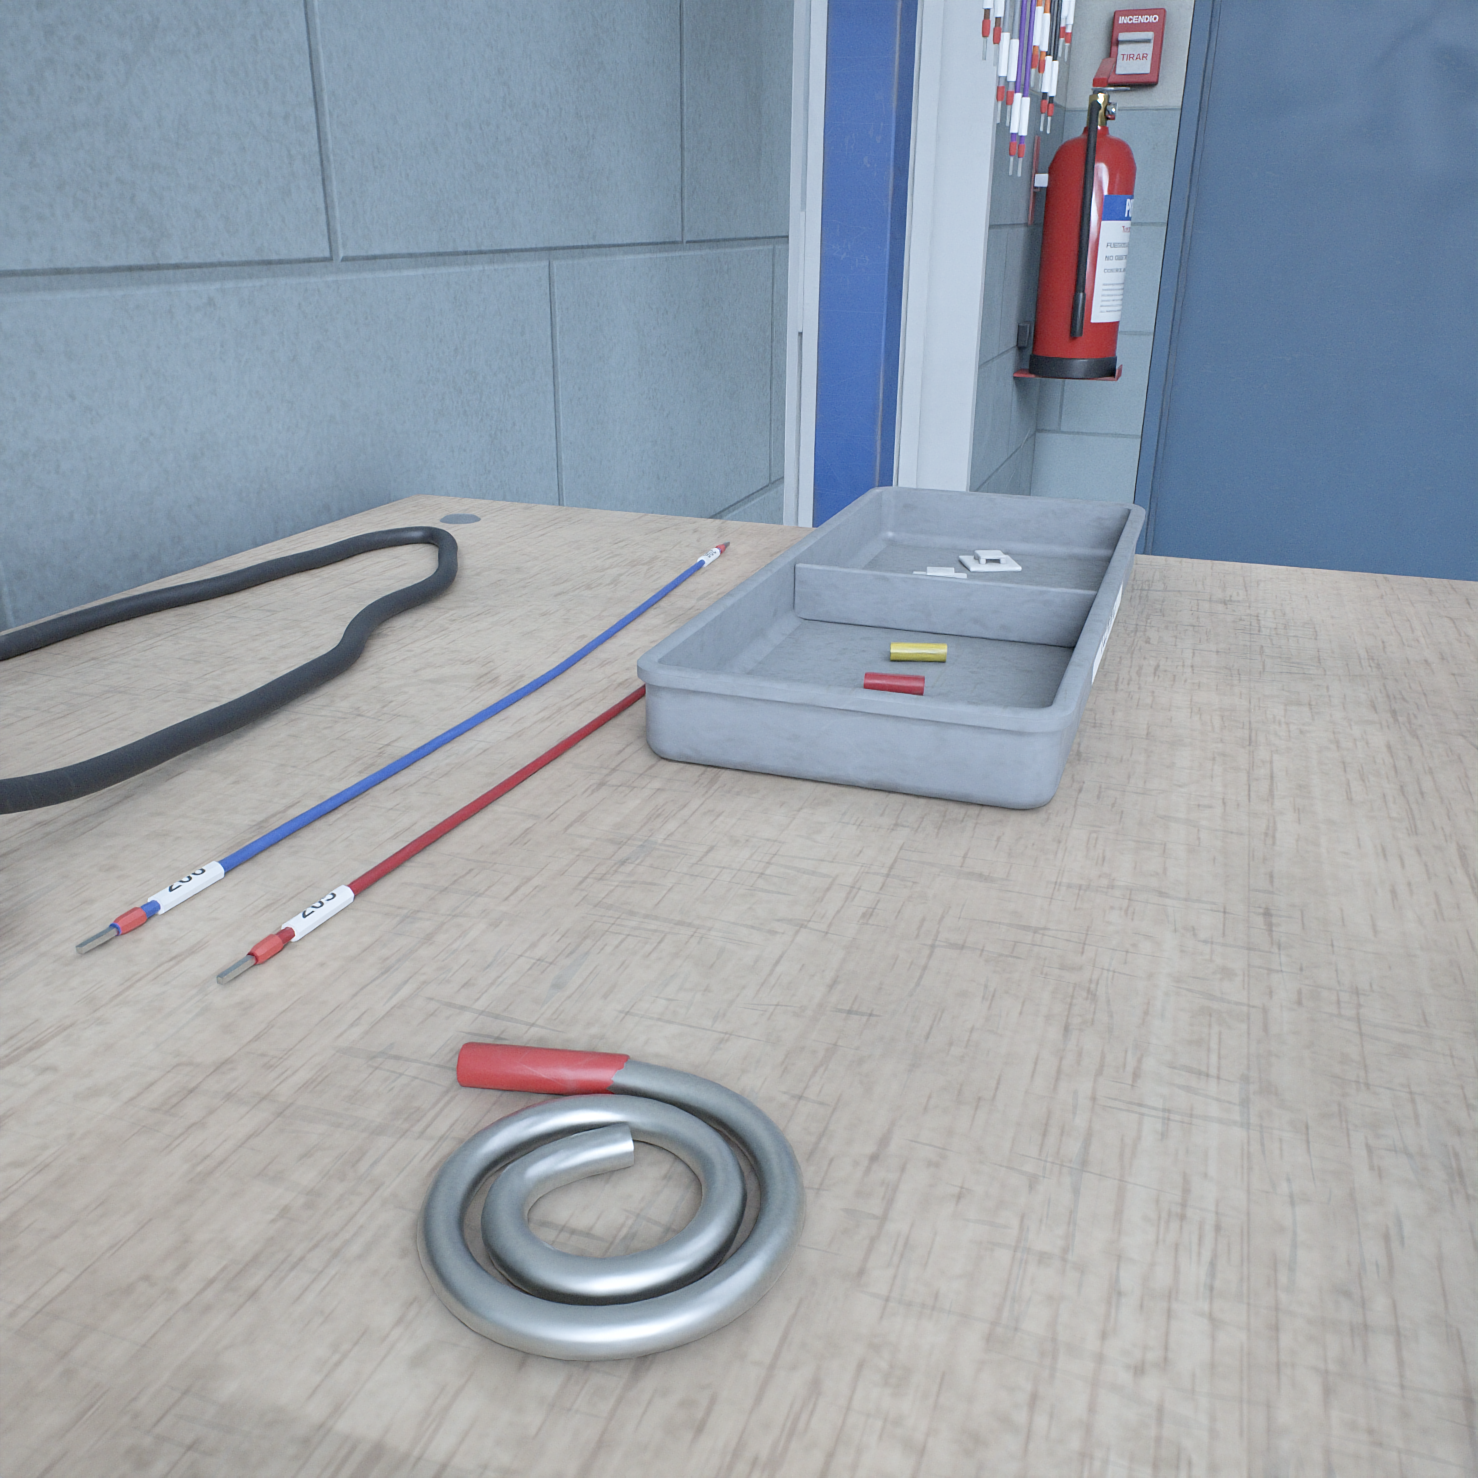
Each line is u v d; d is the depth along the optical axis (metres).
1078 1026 0.225
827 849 0.286
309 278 0.561
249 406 0.537
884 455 0.793
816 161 1.978
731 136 0.986
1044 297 2.346
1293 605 0.467
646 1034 0.222
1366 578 0.502
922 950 0.247
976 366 2.056
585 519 0.586
